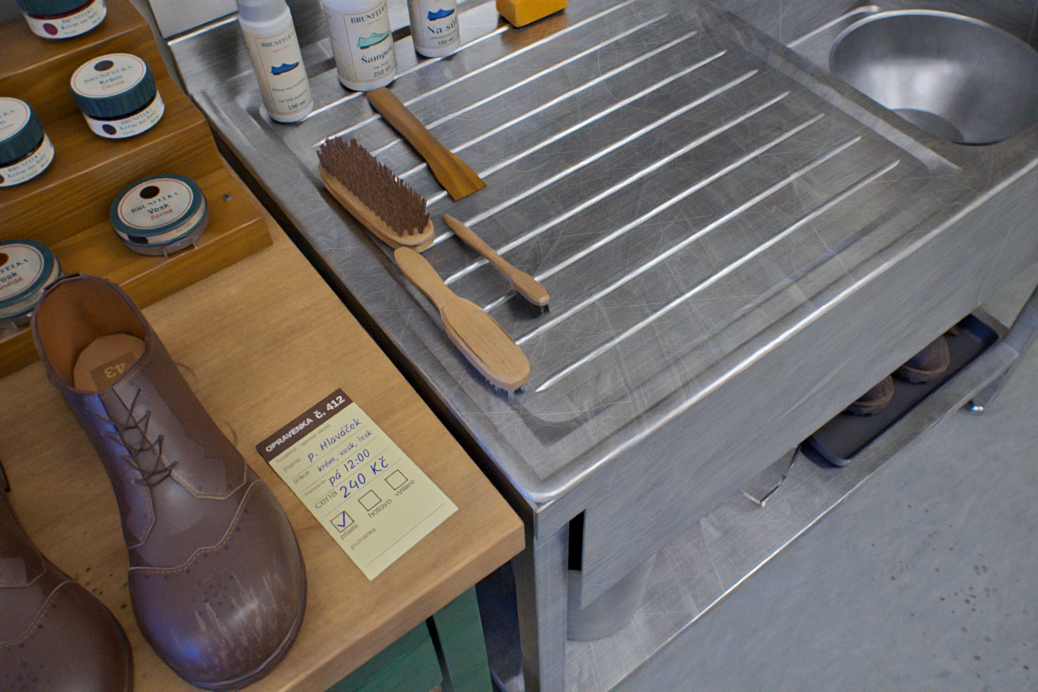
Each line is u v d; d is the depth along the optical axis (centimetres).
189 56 89.0
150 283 72.8
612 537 76.5
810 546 153.7
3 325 68.2
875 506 158.2
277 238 78.9
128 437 55.3
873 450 142.3
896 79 125.7
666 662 142.0
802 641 143.7
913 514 157.1
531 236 78.8
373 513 61.9
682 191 81.7
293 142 87.6
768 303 72.8
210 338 72.0
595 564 78.2
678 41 96.7
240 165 86.5
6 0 77.3
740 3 123.3
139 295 72.9
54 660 50.9
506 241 78.6
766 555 131.7
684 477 78.3
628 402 67.0
